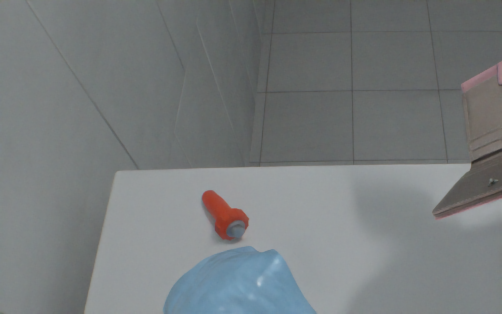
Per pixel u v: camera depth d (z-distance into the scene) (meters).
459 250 0.534
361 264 0.529
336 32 1.866
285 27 1.882
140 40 0.760
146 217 0.556
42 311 0.509
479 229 0.545
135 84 0.745
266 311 0.453
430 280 0.520
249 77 1.611
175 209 0.560
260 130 1.668
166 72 0.874
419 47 1.828
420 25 1.880
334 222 0.551
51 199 0.528
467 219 0.550
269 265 0.459
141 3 0.760
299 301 0.477
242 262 0.468
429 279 0.520
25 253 0.482
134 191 0.571
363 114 1.692
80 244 0.588
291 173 0.579
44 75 0.512
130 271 0.528
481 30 1.866
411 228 0.546
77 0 0.572
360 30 1.870
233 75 1.389
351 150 1.628
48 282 0.521
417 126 1.667
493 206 0.557
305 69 1.785
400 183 0.571
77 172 0.582
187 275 0.505
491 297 0.511
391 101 1.715
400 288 0.517
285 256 0.534
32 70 0.491
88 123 0.607
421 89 1.739
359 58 1.806
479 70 1.776
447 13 1.908
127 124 0.718
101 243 0.543
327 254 0.534
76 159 0.580
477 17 1.898
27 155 0.486
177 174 0.581
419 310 0.506
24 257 0.481
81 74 0.588
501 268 0.525
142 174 0.581
